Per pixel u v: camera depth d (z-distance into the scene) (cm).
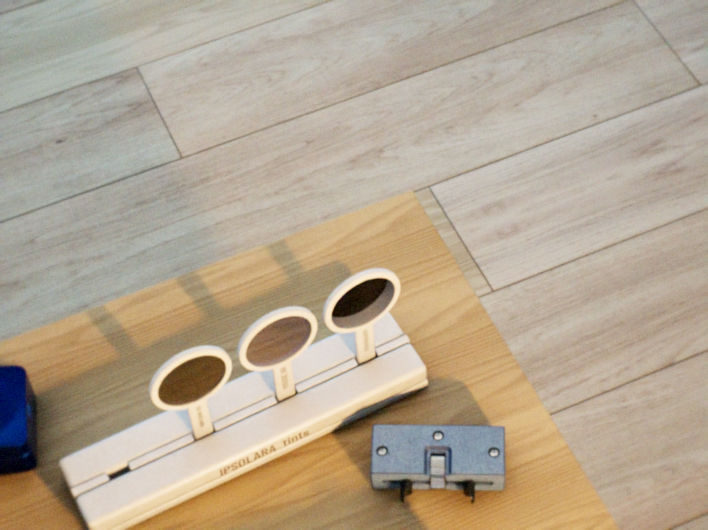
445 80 239.6
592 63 240.2
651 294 214.3
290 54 244.5
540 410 116.2
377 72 241.3
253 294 123.7
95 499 110.7
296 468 114.3
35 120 238.9
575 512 111.1
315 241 126.5
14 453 113.0
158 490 111.0
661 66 239.1
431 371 118.7
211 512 112.5
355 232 126.9
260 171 230.7
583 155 229.5
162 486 111.1
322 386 115.4
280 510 112.3
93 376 119.9
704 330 210.4
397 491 112.8
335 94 239.0
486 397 117.1
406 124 234.7
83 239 224.8
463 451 111.9
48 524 112.6
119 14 251.6
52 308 217.9
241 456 112.5
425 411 116.6
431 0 250.0
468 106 236.2
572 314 213.0
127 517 111.0
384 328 118.1
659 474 198.0
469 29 245.8
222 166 231.6
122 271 221.1
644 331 210.8
